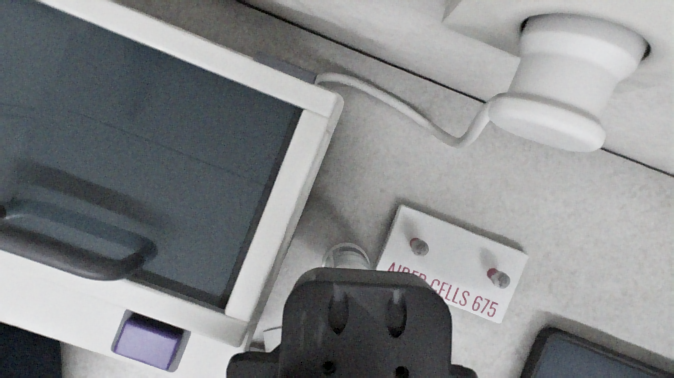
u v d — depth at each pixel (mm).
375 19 255
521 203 344
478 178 342
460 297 338
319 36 332
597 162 343
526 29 156
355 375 127
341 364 127
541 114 143
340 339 128
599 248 348
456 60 271
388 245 334
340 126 336
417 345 127
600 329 352
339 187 340
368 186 340
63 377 345
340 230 342
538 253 347
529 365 343
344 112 336
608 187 345
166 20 328
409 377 127
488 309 339
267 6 319
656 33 134
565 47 144
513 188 343
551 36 146
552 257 348
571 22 142
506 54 230
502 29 169
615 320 352
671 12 123
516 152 341
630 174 344
